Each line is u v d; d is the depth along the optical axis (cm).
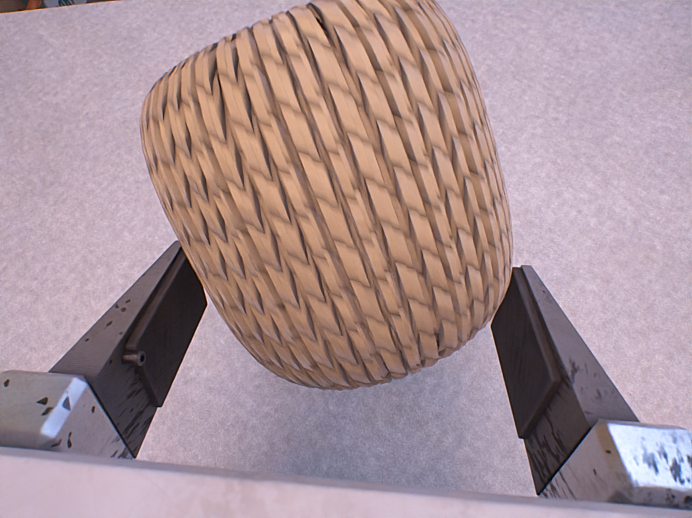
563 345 8.1
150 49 34.0
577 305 23.9
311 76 6.3
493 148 8.6
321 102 6.3
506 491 20.6
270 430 22.3
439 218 7.2
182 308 10.1
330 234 6.9
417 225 7.1
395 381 22.9
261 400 23.0
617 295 24.0
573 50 31.2
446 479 20.9
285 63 6.4
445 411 22.2
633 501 5.7
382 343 7.7
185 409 23.0
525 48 31.6
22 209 28.8
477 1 33.9
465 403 22.3
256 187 6.9
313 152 6.5
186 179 7.4
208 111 6.6
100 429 7.3
